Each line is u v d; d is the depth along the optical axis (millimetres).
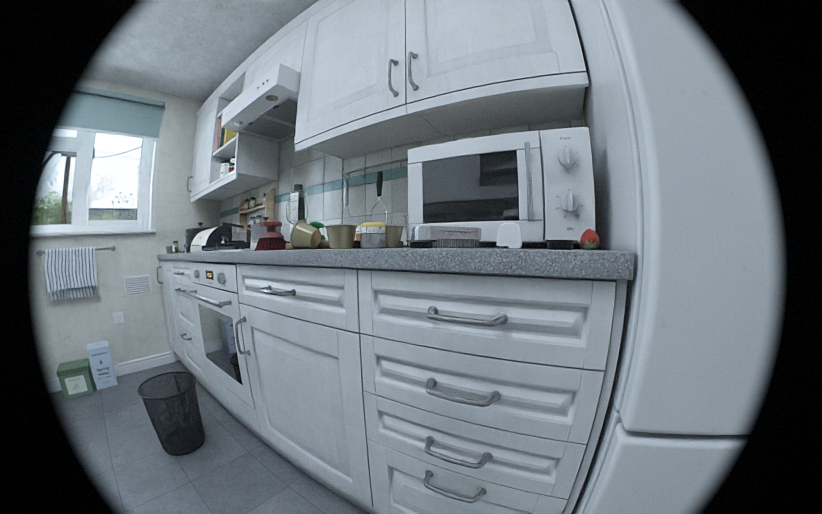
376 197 1253
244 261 831
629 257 319
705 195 212
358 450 647
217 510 649
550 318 399
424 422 533
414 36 746
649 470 251
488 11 614
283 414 827
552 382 399
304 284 699
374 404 599
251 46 1334
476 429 474
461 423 489
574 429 379
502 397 446
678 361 240
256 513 683
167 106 1593
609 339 350
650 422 257
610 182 480
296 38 1071
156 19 831
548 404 404
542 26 551
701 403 219
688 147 216
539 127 864
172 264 1447
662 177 240
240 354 941
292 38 1078
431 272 513
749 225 182
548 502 399
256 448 1036
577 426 376
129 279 1500
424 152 686
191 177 1822
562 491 386
